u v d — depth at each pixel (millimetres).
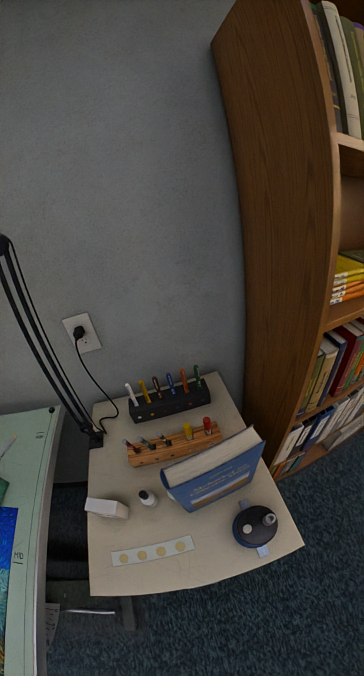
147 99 309
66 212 409
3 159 298
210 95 321
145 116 332
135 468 481
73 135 321
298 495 855
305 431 595
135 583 234
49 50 179
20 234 401
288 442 595
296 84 153
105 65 240
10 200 354
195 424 573
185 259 532
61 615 385
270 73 174
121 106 308
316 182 225
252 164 350
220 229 508
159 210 457
